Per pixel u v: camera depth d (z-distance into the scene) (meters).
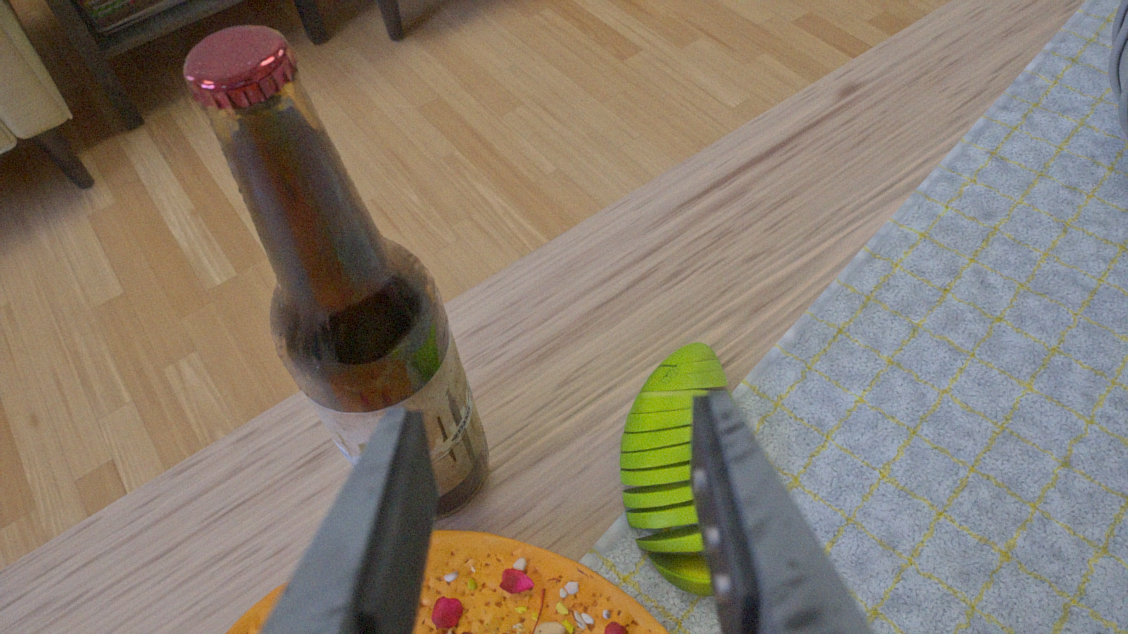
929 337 0.402
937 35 0.552
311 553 0.081
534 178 1.268
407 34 1.534
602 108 1.357
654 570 0.342
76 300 1.191
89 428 1.053
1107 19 0.542
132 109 1.398
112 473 1.009
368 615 0.076
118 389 1.087
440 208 1.245
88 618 0.354
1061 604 0.321
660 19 1.497
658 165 1.263
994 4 0.568
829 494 0.357
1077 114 0.489
